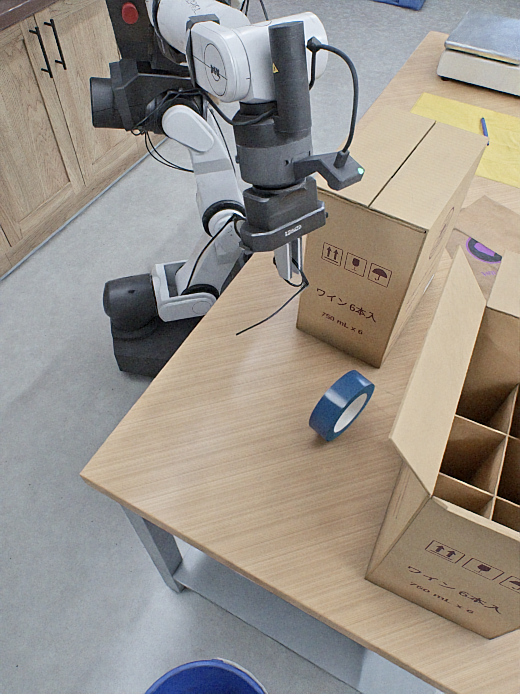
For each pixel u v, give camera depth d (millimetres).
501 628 638
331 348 971
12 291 2207
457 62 1528
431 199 721
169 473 818
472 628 684
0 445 1784
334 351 967
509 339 634
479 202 1236
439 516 492
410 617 703
